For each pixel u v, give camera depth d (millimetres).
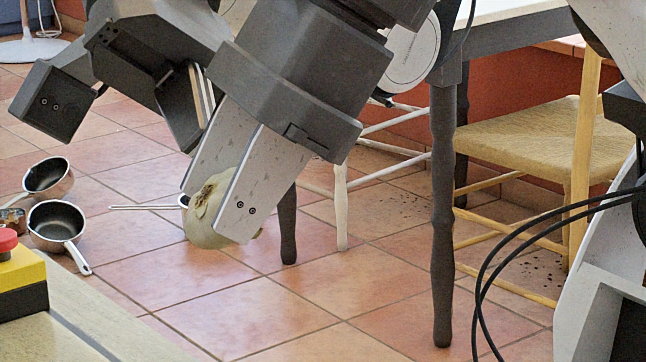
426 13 650
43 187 3727
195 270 3187
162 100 742
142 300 3031
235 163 700
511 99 3466
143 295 3057
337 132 619
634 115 987
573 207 1033
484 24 2540
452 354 2726
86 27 732
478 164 3640
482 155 2656
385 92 1040
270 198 648
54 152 4104
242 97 640
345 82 631
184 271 3183
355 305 2968
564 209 1037
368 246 3295
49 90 825
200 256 3269
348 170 3851
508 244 3278
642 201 1025
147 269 3202
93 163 3988
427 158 3432
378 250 3269
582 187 2470
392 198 3613
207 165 694
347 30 623
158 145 4136
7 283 1226
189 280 3131
